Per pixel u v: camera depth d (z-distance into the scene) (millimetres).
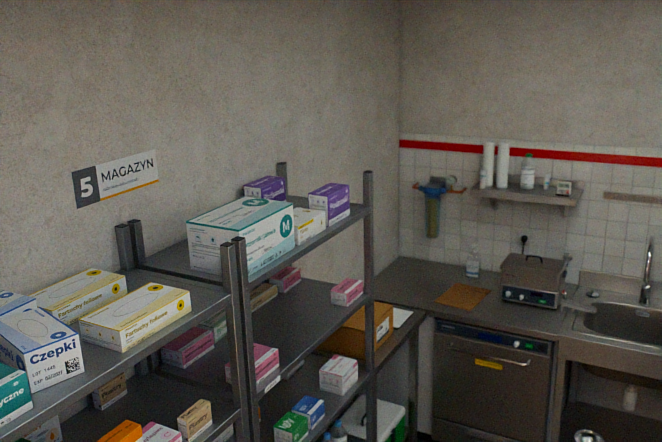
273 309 2609
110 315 1601
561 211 3483
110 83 1927
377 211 3773
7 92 1641
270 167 2733
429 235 3883
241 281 1888
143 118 2062
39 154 1745
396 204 4015
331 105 3129
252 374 1997
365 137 3506
